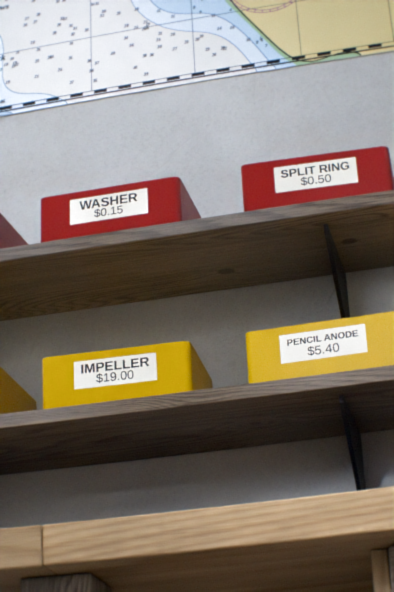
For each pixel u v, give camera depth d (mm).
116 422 1908
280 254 2028
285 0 2301
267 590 1661
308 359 1859
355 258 2050
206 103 2265
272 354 1874
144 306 2157
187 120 2261
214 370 2093
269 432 1974
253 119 2234
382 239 1998
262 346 1882
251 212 1943
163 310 2148
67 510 2065
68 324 2176
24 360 2171
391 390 1845
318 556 1520
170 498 2036
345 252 2031
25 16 2412
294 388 1836
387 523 1437
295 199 1948
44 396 1924
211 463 2041
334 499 1459
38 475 2095
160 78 2300
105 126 2293
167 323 2138
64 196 2035
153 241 1972
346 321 1865
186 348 1909
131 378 1907
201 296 2142
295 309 2099
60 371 1932
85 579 1531
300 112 2219
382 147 1951
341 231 1970
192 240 1975
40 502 2079
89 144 2287
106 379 1914
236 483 2021
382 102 2193
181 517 1490
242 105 2248
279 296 2113
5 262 2010
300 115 2217
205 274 2077
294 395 1844
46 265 2025
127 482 2060
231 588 1642
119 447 2004
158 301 2155
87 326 2167
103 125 2294
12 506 2087
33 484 2092
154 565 1522
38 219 2257
